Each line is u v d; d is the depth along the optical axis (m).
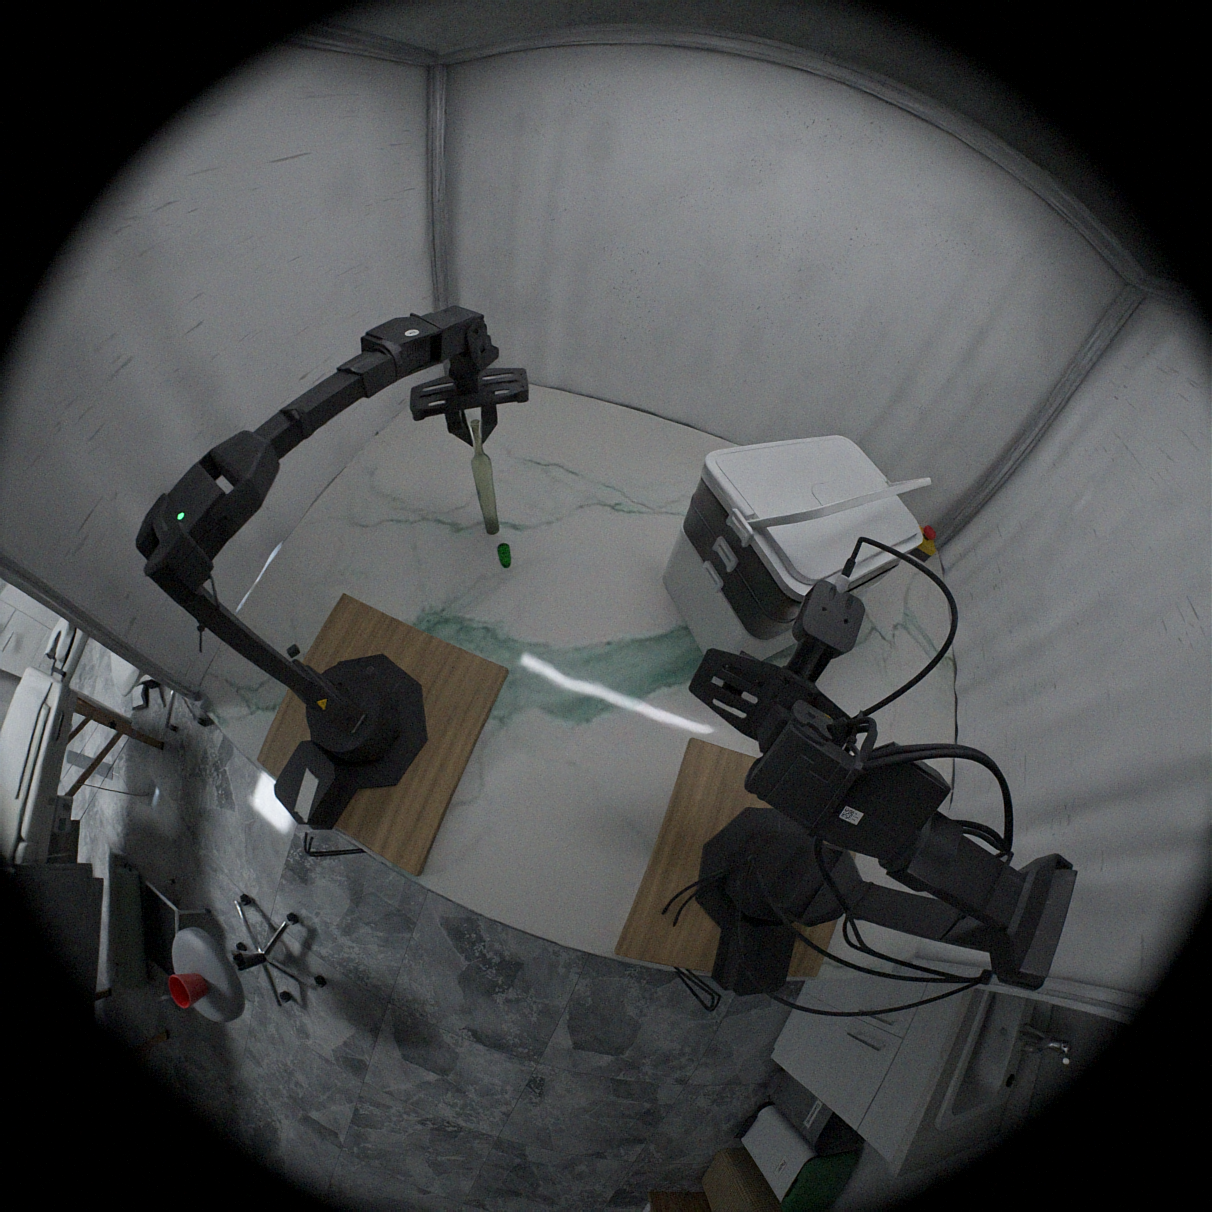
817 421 0.800
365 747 0.446
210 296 0.229
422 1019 0.788
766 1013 0.921
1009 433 0.544
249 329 0.349
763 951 0.381
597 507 0.783
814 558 0.423
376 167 0.313
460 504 0.752
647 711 0.605
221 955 0.414
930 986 0.455
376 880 1.058
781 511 0.451
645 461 0.865
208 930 0.651
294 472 0.632
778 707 0.278
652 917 0.444
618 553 0.736
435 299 0.758
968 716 0.615
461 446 0.833
